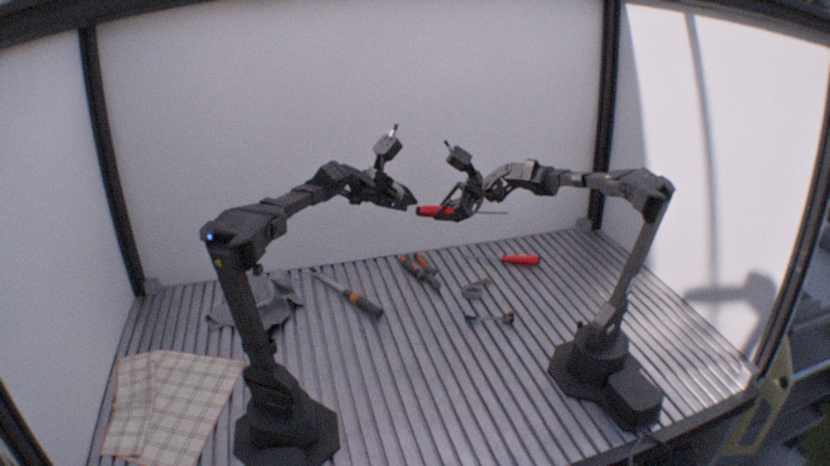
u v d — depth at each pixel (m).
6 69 0.662
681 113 1.162
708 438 1.330
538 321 1.214
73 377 0.840
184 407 0.963
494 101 1.395
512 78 1.377
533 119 1.447
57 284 0.845
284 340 1.195
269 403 0.851
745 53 0.898
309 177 1.363
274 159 1.317
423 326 1.217
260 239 0.686
